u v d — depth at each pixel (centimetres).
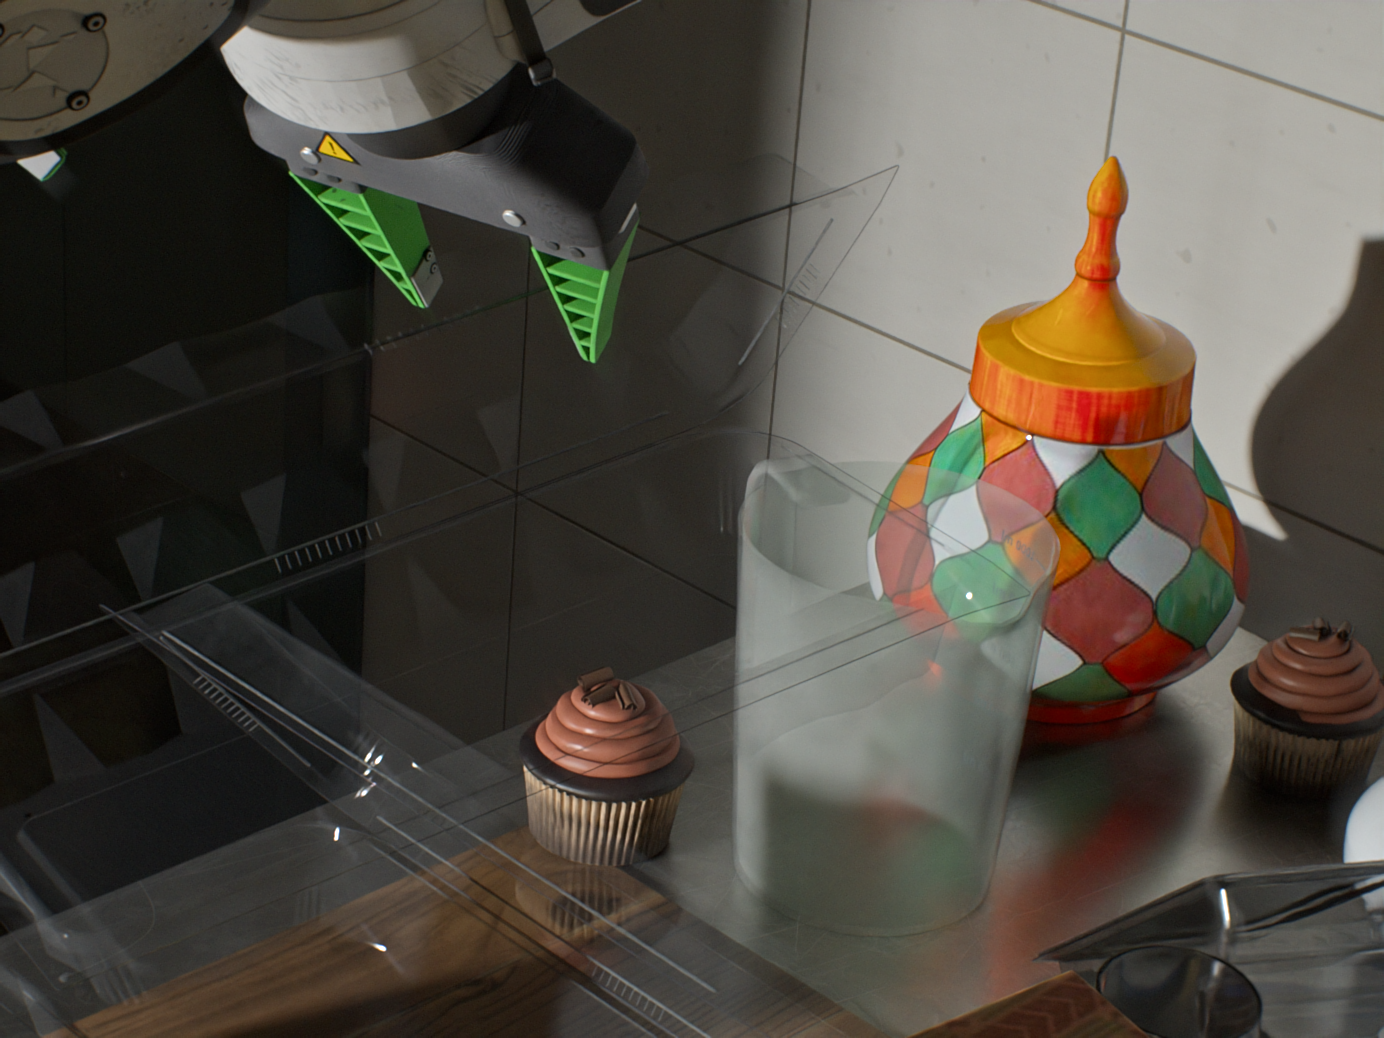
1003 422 129.5
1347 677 127.6
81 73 70.6
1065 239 158.6
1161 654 129.2
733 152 173.7
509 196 84.5
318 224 201.3
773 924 118.2
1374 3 142.2
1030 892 121.4
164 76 71.8
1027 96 157.9
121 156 235.0
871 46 164.4
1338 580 152.1
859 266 169.2
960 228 163.4
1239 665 138.9
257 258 226.3
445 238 193.4
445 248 193.6
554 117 84.6
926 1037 75.0
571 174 84.4
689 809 125.1
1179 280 154.2
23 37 69.0
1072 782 129.0
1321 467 151.1
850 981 115.3
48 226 244.6
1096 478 128.1
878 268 168.2
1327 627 129.7
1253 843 125.7
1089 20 154.0
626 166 85.1
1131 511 128.2
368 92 78.2
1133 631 128.2
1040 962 117.2
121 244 238.1
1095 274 128.8
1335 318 148.2
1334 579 152.3
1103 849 124.6
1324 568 152.5
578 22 79.9
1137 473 128.4
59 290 245.9
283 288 225.0
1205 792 129.0
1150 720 134.0
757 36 170.1
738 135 173.1
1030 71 157.4
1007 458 129.0
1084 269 128.9
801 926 118.2
